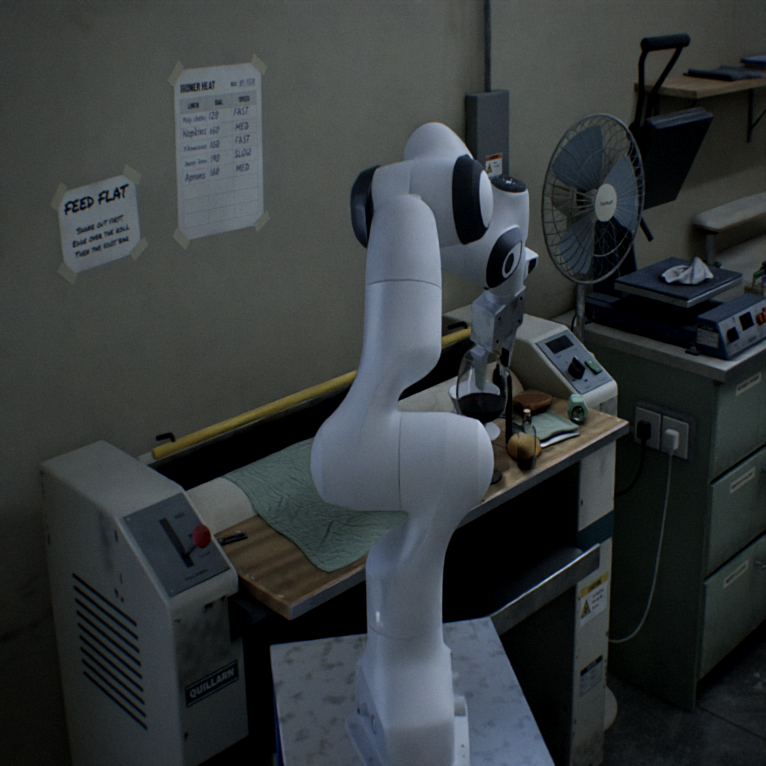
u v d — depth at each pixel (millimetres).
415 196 1664
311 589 2011
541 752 1626
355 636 1907
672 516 3313
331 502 1586
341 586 2043
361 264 2909
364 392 1567
